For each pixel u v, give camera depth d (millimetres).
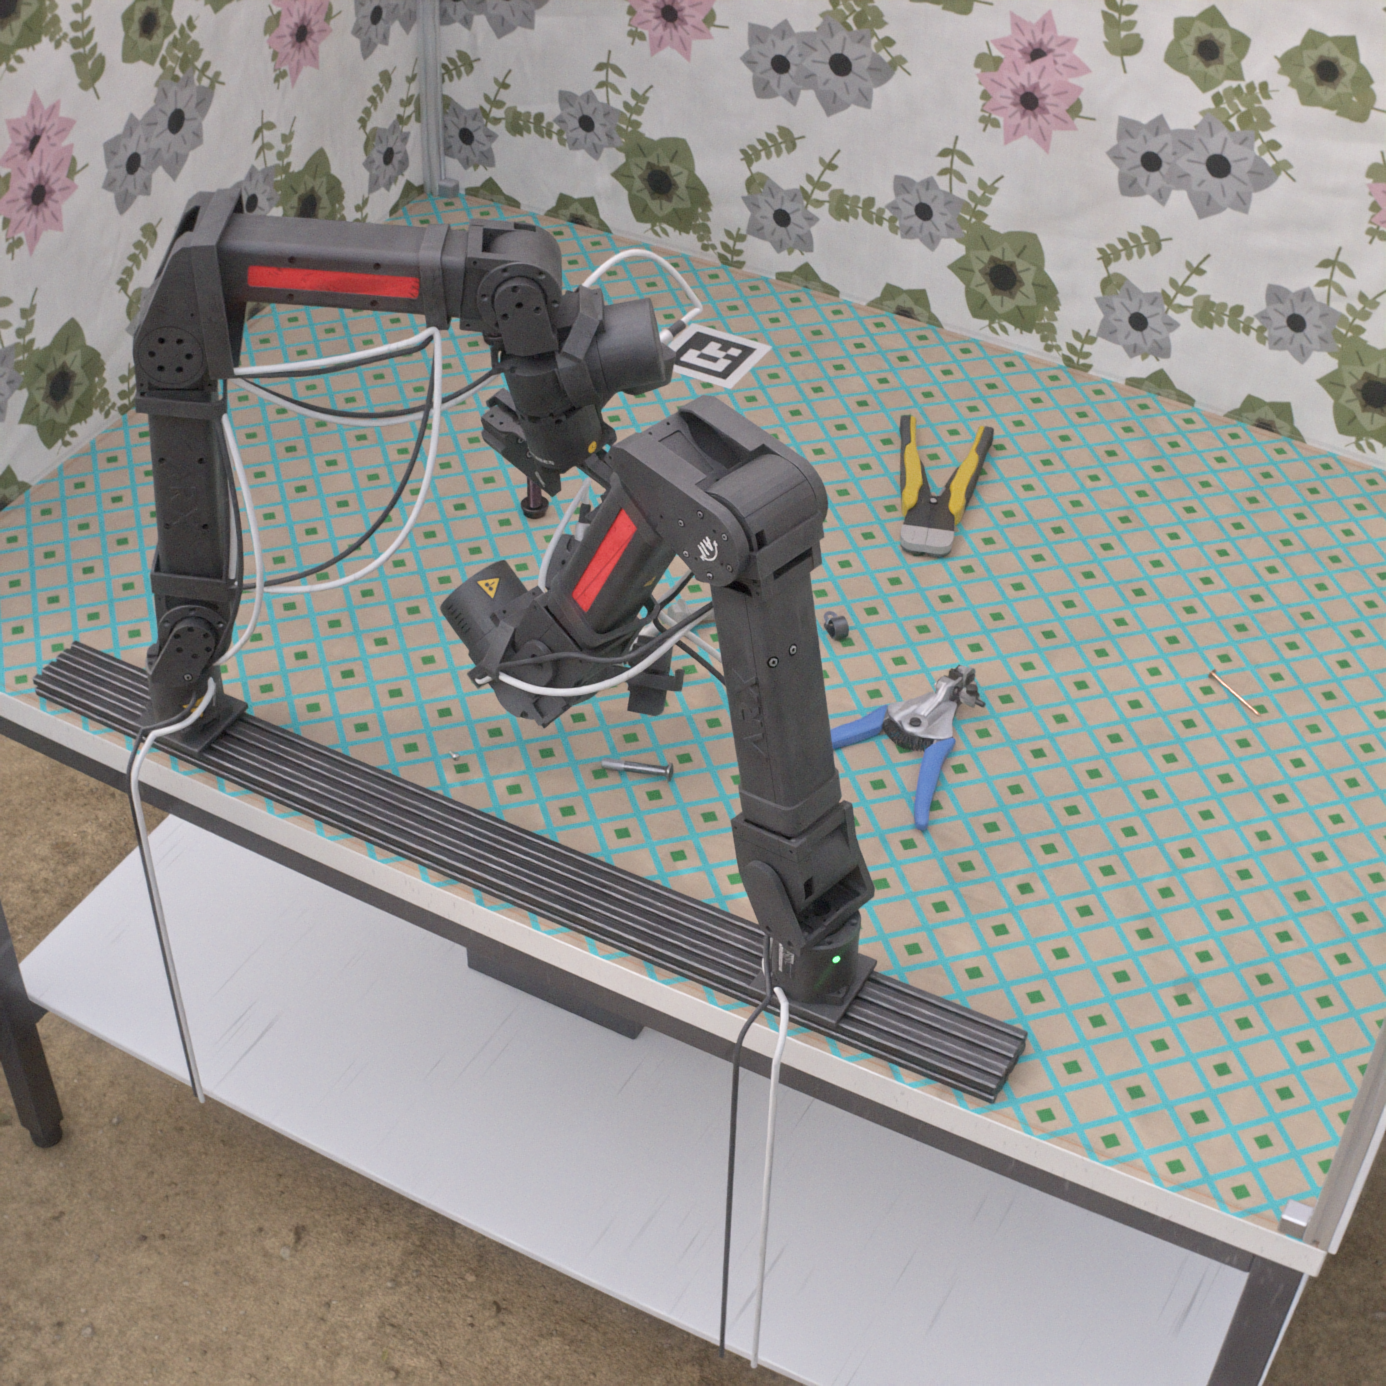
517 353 1542
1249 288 2106
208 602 1687
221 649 1694
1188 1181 1479
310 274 1503
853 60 2175
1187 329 2170
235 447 1568
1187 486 2110
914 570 1995
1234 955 1642
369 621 1924
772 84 2240
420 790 1733
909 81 2159
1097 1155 1497
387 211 2479
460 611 1636
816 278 2361
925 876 1702
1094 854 1723
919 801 1747
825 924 1522
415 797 1726
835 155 2255
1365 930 1663
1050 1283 2019
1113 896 1688
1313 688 1883
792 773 1456
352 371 2233
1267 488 2113
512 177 2482
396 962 2314
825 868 1505
